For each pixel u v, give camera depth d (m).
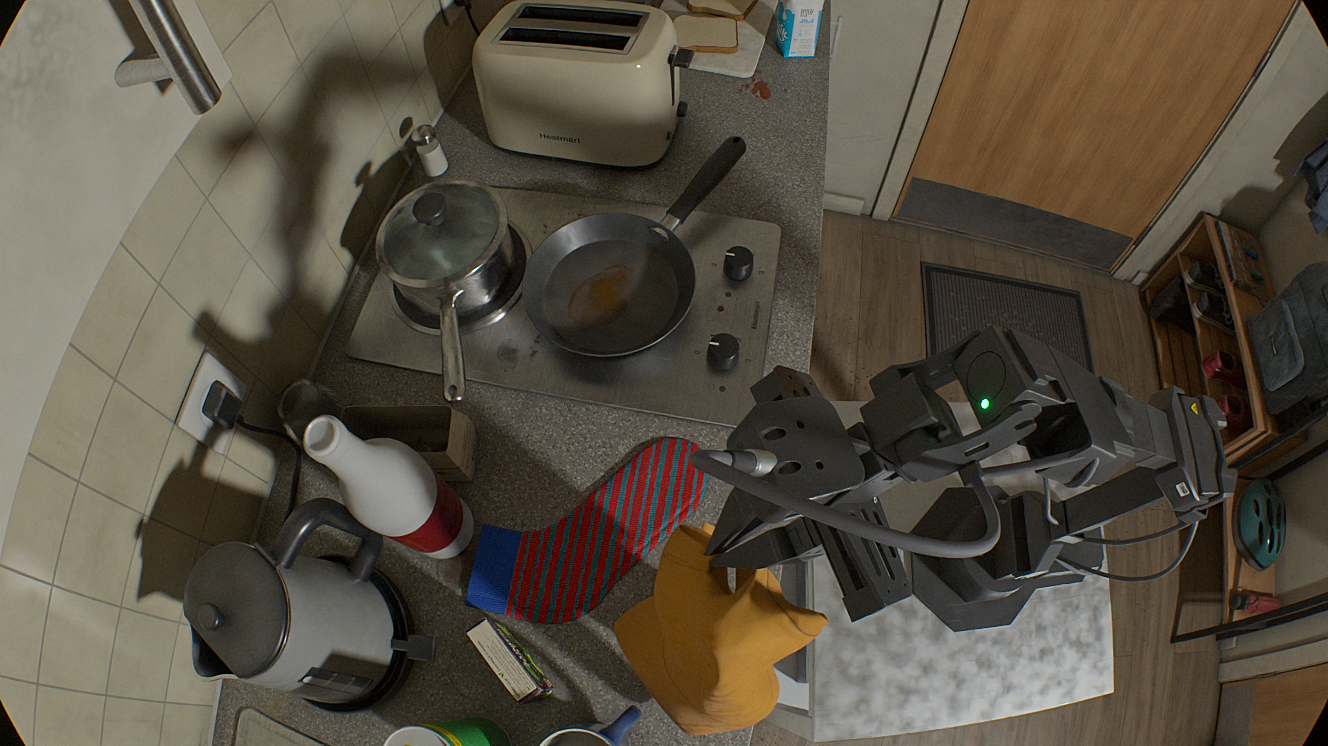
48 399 0.344
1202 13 0.955
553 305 0.775
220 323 0.571
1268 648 1.096
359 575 0.592
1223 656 1.297
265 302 0.645
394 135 0.846
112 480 0.428
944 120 1.581
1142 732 1.248
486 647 0.555
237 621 0.415
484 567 0.653
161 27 0.123
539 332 0.774
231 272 0.575
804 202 0.864
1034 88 1.384
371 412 0.681
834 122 1.694
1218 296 1.563
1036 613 0.771
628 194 0.873
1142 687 1.311
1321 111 0.952
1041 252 1.942
